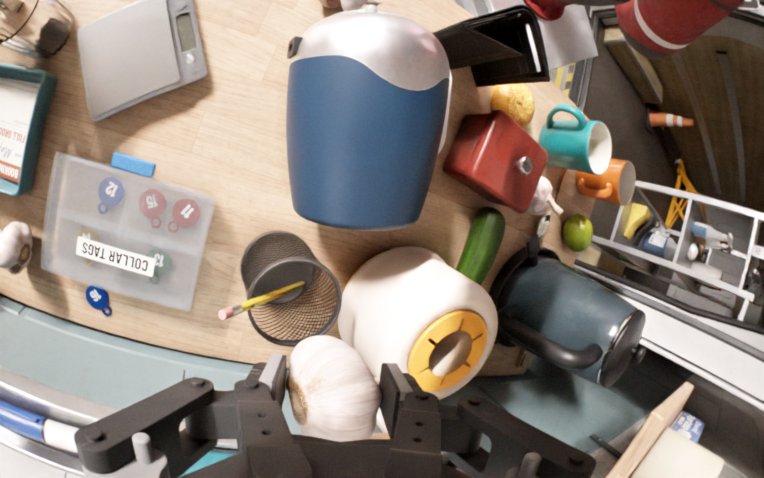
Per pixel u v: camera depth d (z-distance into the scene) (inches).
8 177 7.91
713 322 34.70
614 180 18.08
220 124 11.96
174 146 11.42
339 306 11.67
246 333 14.53
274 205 13.69
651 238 66.89
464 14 14.78
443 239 17.62
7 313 8.45
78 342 10.22
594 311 14.83
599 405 22.12
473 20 11.03
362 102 8.81
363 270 14.41
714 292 113.34
